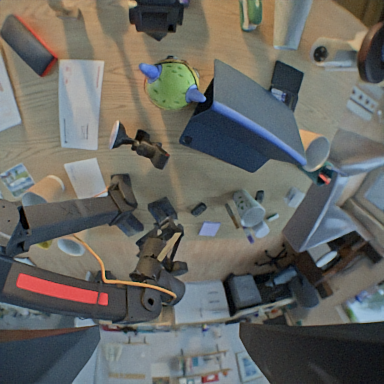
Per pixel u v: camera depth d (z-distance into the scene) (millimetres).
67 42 200
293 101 304
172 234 357
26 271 138
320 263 1491
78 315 170
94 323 2088
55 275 164
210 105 286
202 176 460
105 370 1727
